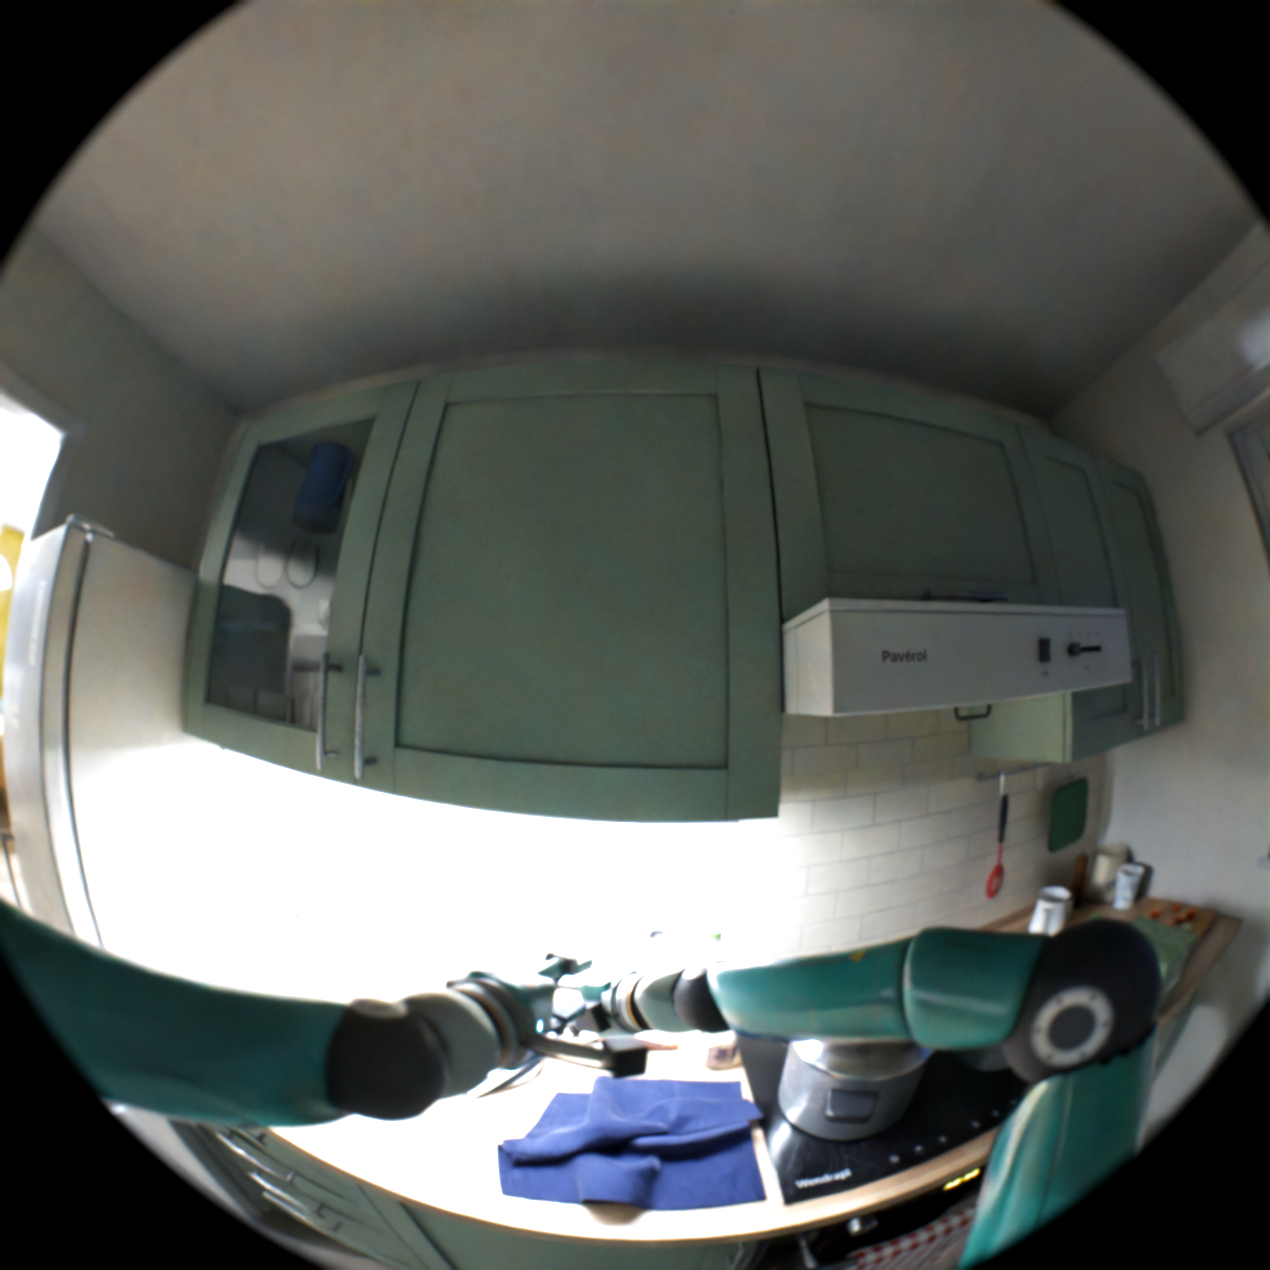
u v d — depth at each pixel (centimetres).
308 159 34.4
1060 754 53.3
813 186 53.2
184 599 55.2
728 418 62.5
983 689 39.2
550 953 28.5
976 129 28.2
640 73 33.0
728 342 102.5
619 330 99.6
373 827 78.9
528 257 74.3
